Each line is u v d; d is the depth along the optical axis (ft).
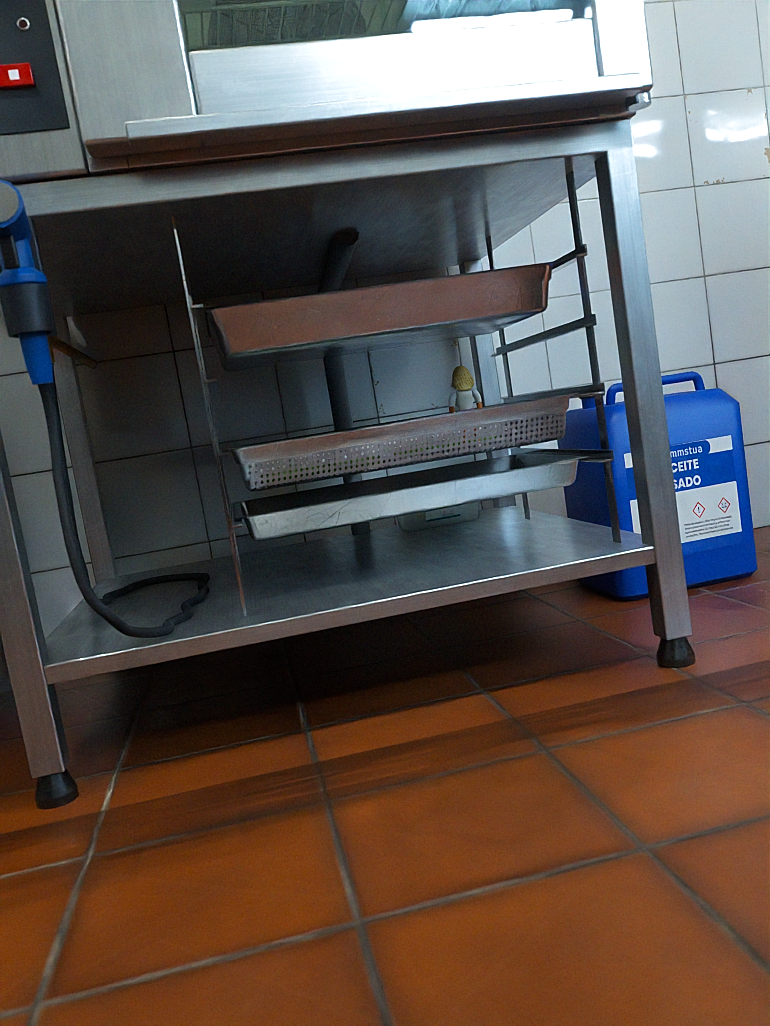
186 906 2.552
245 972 2.191
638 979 1.937
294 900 2.491
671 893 2.236
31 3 3.166
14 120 3.190
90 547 5.585
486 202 4.229
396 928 2.275
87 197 3.295
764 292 6.662
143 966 2.287
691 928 2.084
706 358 6.620
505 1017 1.885
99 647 3.608
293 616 3.607
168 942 2.380
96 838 3.113
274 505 4.885
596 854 2.478
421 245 5.061
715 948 1.999
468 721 3.674
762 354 6.704
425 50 3.276
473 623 5.292
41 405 5.764
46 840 3.153
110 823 3.211
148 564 5.982
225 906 2.518
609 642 4.466
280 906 2.471
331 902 2.449
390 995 2.016
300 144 3.392
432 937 2.212
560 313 6.374
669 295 6.520
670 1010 1.827
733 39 6.438
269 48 3.171
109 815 3.285
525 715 3.638
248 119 3.101
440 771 3.214
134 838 3.063
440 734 3.578
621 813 2.689
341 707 4.119
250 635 3.572
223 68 3.148
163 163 3.306
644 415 3.793
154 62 3.103
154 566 5.990
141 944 2.391
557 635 4.744
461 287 4.002
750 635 4.215
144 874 2.788
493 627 5.124
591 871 2.396
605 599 5.360
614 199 3.682
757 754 2.940
